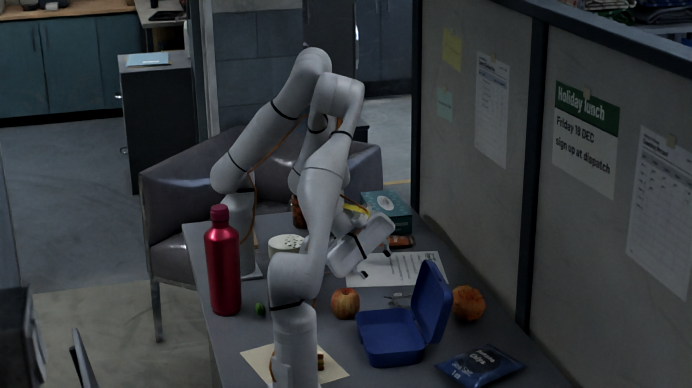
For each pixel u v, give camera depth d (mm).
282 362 1953
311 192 1932
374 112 6722
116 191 5311
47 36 6328
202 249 2766
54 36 6380
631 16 5164
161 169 3497
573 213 2103
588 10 5197
